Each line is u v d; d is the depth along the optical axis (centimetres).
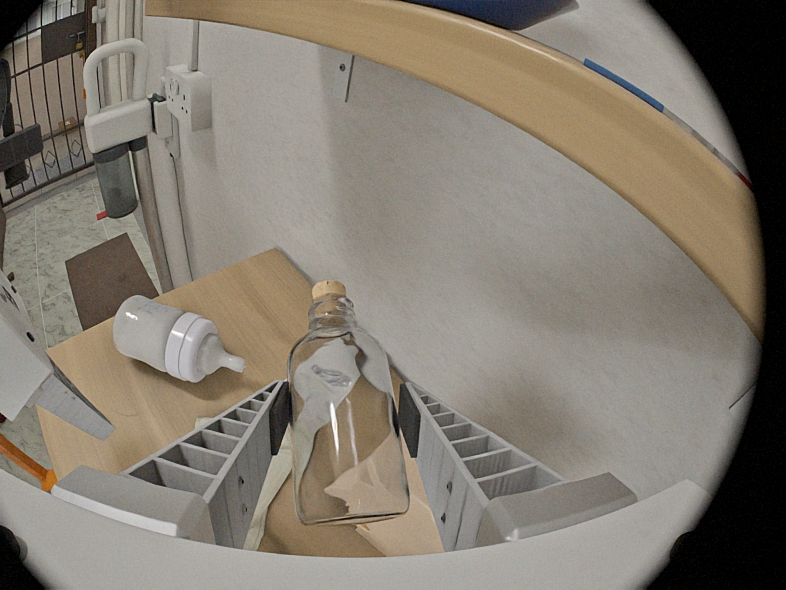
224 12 10.8
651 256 15.3
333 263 40.8
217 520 5.5
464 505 6.2
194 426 31.1
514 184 21.0
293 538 25.7
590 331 20.2
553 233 20.2
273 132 39.9
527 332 24.4
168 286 95.7
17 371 12.6
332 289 16.8
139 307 31.7
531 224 21.2
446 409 10.9
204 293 41.8
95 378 31.9
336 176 34.5
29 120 232.9
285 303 42.5
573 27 13.1
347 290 40.7
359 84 27.2
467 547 5.6
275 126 39.1
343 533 26.5
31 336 14.1
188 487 6.3
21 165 13.1
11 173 12.7
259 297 42.6
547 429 25.5
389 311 36.3
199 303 40.7
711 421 13.3
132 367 33.8
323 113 32.1
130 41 49.0
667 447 16.5
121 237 168.2
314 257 43.5
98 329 35.9
